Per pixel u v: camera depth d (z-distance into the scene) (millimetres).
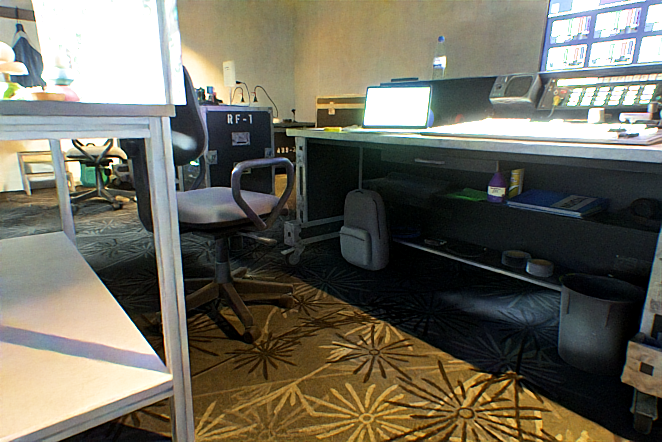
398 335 1689
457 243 2358
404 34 4862
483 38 4172
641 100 1622
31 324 1281
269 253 2648
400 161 1847
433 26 4566
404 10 4814
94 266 2416
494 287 2161
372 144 1917
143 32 1041
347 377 1421
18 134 765
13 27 4365
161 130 916
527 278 1894
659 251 1161
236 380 1403
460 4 4301
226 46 5752
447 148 1548
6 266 1746
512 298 2036
